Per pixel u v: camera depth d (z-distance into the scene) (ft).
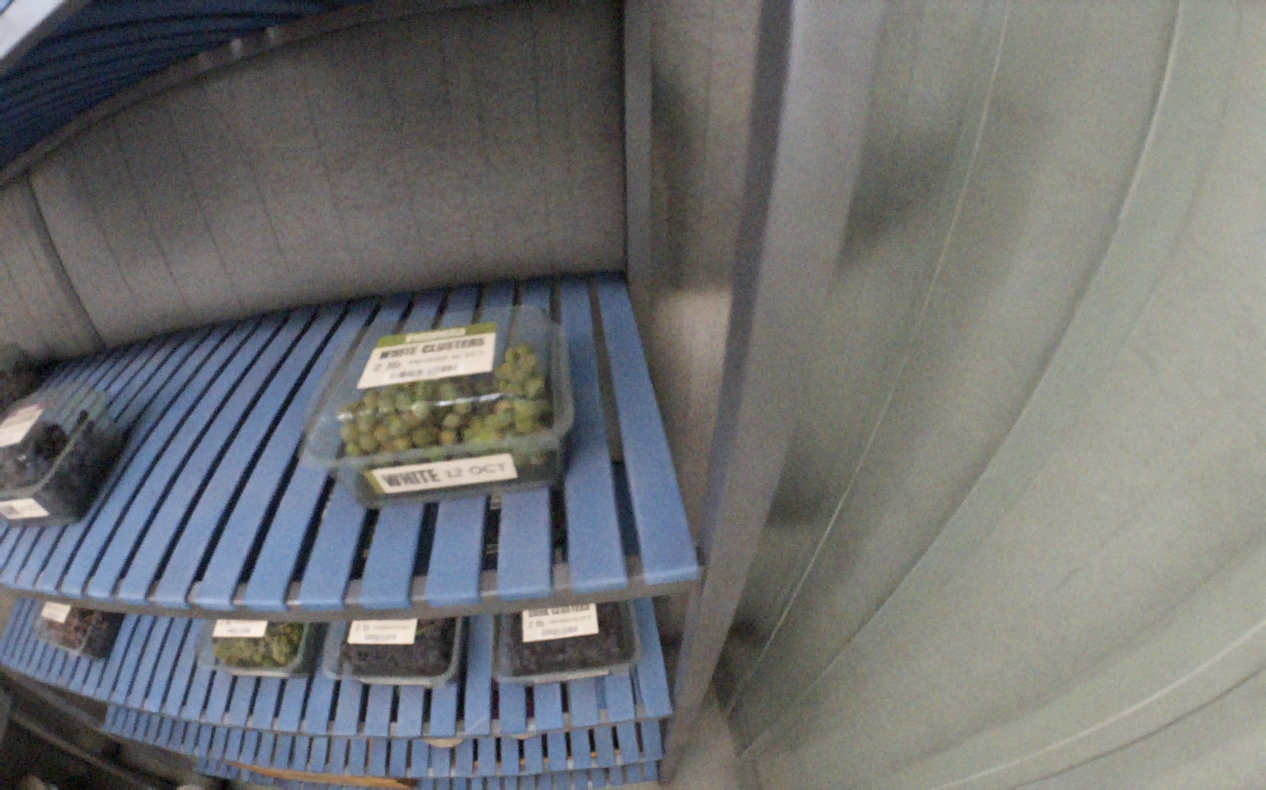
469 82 1.449
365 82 1.360
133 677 1.542
